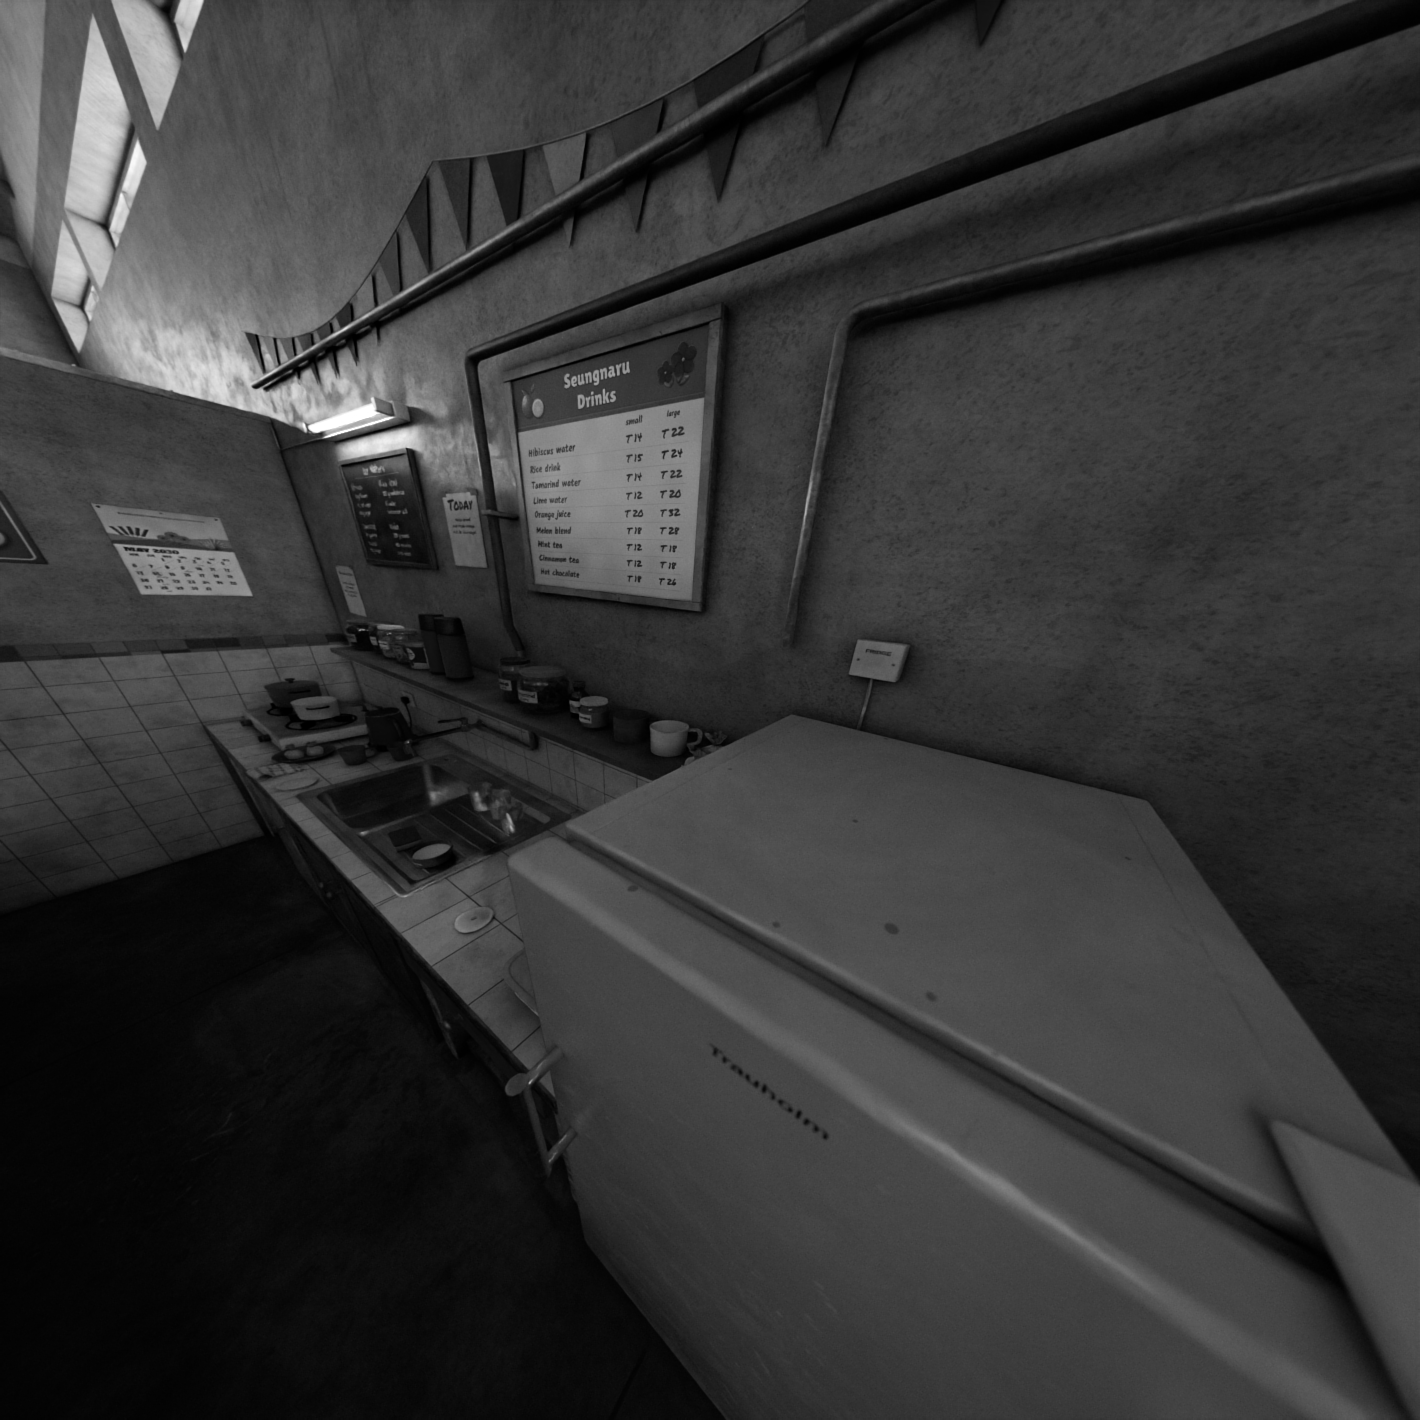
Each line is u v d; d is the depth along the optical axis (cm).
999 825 48.0
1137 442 48.1
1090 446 50.2
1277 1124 20.5
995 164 42.7
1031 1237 17.9
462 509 123.4
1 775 153.4
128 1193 97.2
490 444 107.4
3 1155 101.5
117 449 149.9
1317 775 49.5
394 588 167.6
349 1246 92.3
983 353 52.4
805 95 53.0
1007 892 36.8
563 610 114.8
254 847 212.1
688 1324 63.4
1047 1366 20.3
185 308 183.1
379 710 177.9
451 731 155.3
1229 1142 20.3
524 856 36.8
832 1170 24.8
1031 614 59.0
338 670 222.7
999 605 60.6
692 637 93.5
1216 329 42.6
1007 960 29.7
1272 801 52.4
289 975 149.9
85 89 163.5
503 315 90.8
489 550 123.7
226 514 174.8
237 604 185.9
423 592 155.4
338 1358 79.4
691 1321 61.5
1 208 285.2
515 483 107.4
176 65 141.8
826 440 63.0
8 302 312.7
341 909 147.1
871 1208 24.0
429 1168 105.2
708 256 59.4
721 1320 51.7
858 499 65.7
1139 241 41.6
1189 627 51.0
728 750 63.3
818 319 60.4
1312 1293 16.0
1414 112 33.9
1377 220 36.2
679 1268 54.1
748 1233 36.1
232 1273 87.7
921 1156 19.9
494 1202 100.4
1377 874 49.7
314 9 89.6
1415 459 39.2
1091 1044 24.3
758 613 82.4
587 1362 81.0
